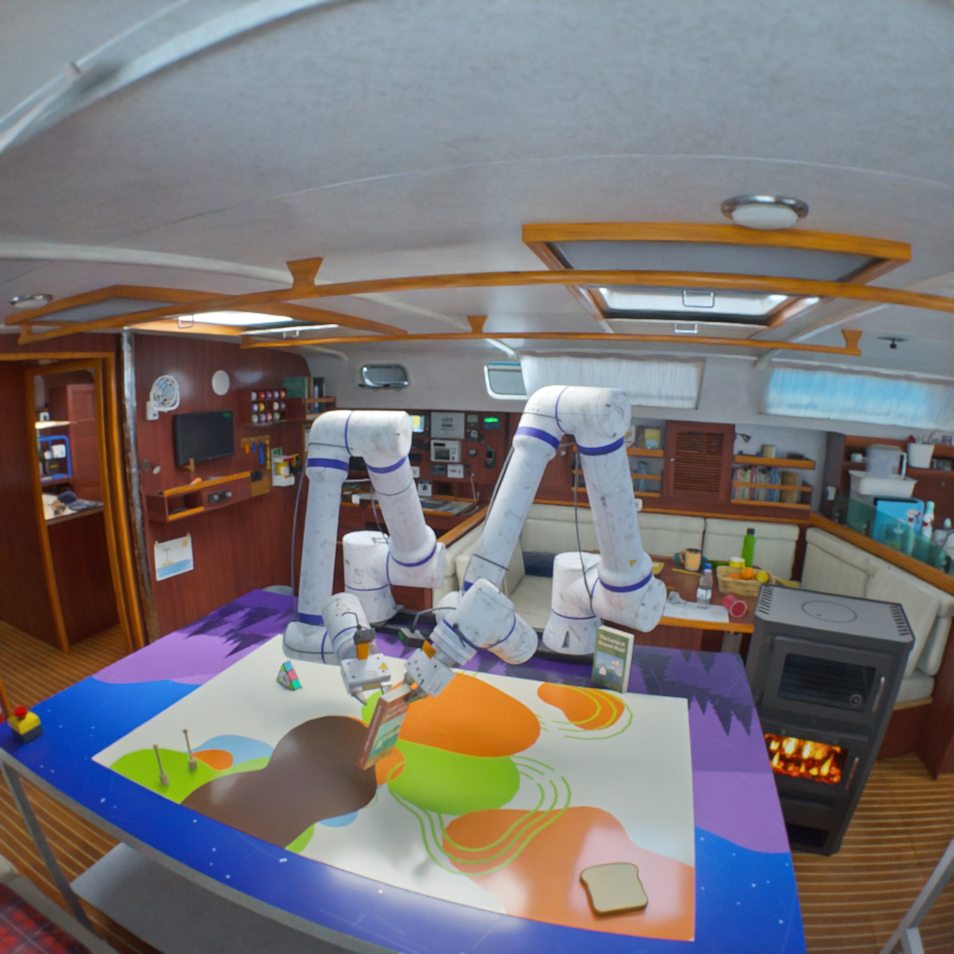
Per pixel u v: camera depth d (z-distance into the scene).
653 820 1.018
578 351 3.462
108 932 1.296
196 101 0.362
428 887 0.861
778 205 0.627
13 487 3.094
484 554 1.347
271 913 0.795
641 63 0.330
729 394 3.429
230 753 1.208
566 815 1.051
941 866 1.019
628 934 0.740
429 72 0.361
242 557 3.723
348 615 1.302
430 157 0.573
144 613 2.846
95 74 0.272
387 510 1.651
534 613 3.189
